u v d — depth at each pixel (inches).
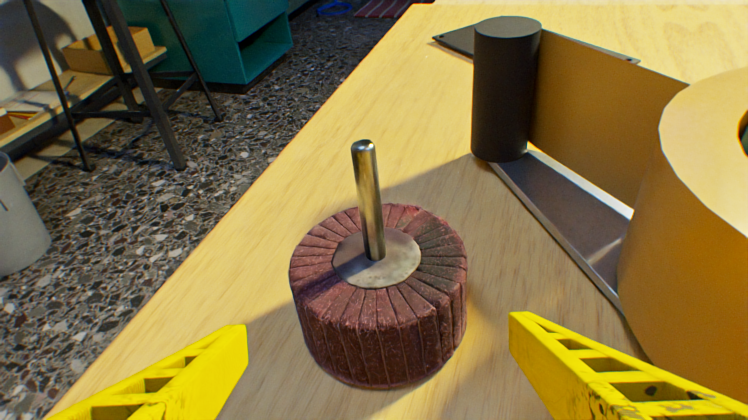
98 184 65.76
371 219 4.86
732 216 3.68
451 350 5.33
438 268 5.10
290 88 84.96
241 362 3.67
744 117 4.92
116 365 5.81
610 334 5.54
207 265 7.03
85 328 46.00
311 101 80.15
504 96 7.26
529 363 3.31
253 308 6.31
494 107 7.41
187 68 84.02
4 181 49.54
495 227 7.12
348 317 4.70
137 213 59.75
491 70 7.10
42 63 75.33
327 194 8.14
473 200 7.67
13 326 47.04
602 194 7.12
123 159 70.49
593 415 2.32
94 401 2.47
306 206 7.93
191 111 81.14
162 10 78.45
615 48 11.77
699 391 2.25
